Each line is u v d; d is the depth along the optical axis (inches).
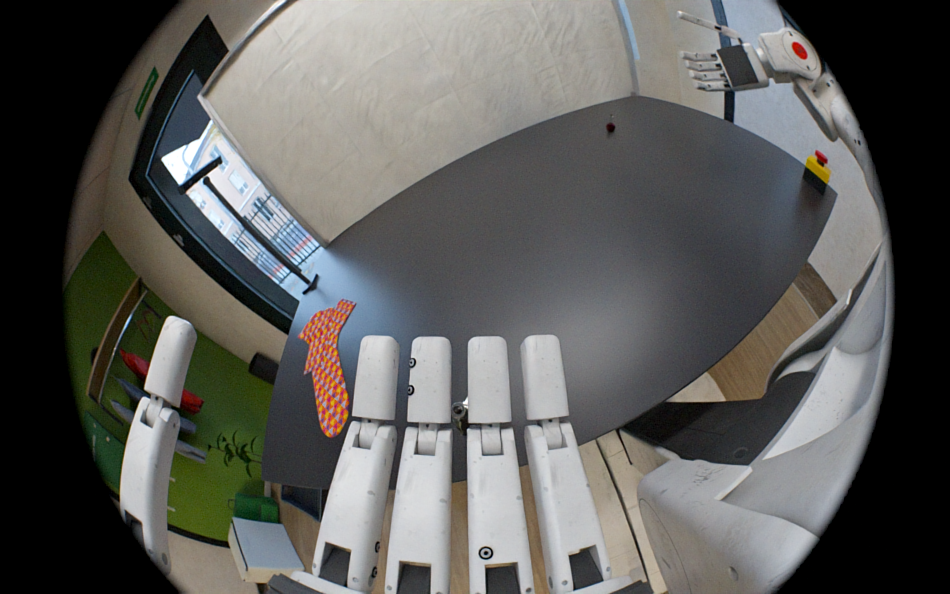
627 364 7.15
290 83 15.07
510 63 20.46
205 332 43.89
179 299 32.68
